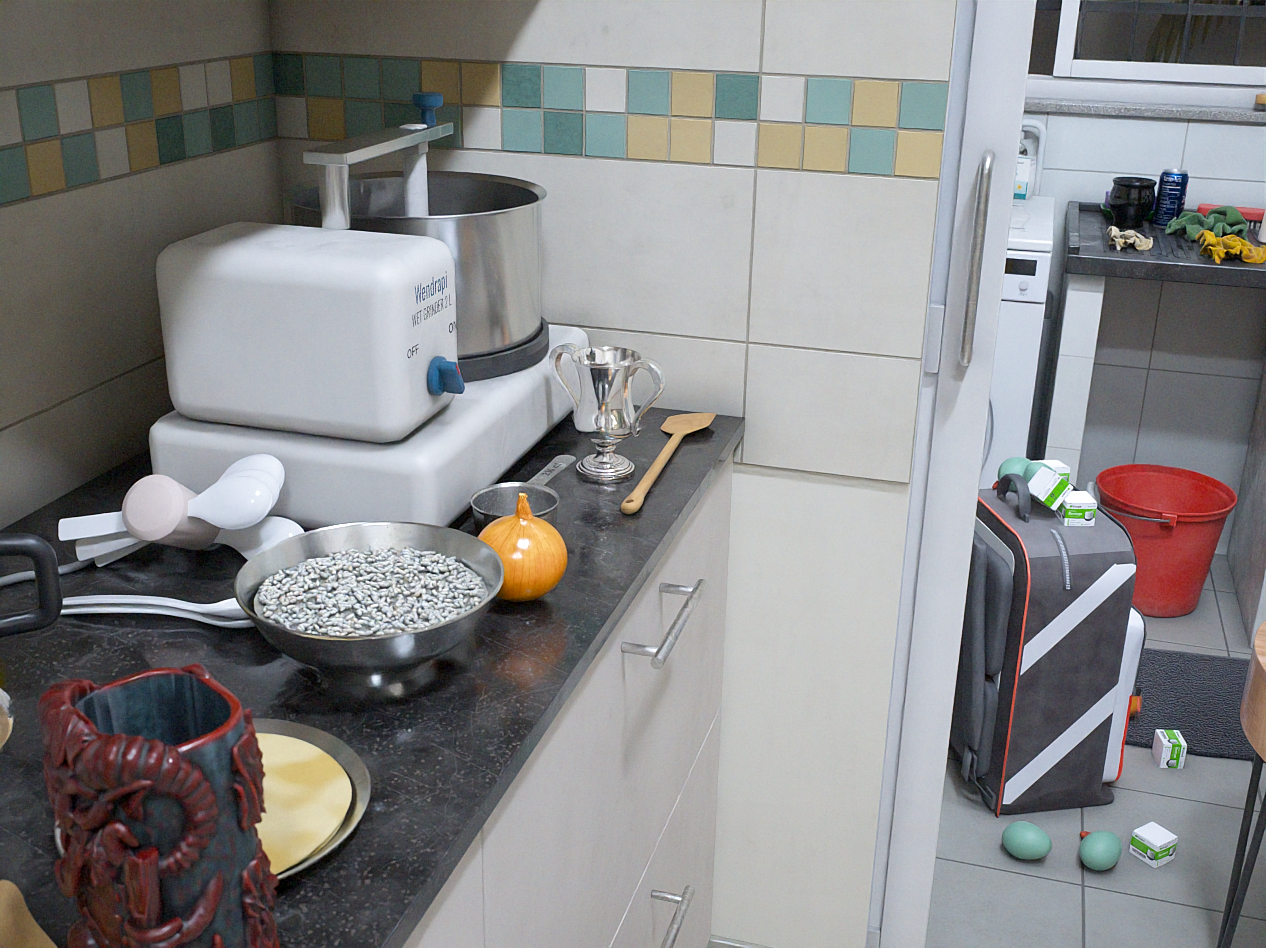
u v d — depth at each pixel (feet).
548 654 3.533
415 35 5.152
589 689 3.777
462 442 4.118
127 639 3.567
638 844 4.584
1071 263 8.878
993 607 7.311
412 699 3.315
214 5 4.945
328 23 5.235
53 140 4.229
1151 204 9.578
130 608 3.659
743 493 5.444
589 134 5.091
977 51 4.765
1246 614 9.793
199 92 4.921
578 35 4.975
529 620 3.705
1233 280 8.633
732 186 5.005
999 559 7.303
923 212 4.841
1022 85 4.761
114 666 3.437
